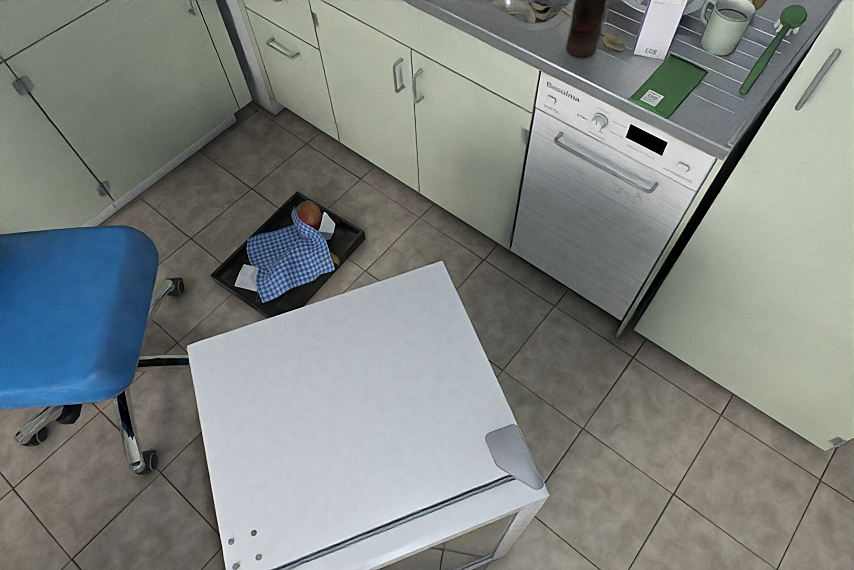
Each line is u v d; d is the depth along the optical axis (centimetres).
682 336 171.7
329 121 222.1
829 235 117.8
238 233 220.9
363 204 226.3
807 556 162.4
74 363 138.7
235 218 224.4
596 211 158.1
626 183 143.8
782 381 157.1
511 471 90.4
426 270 110.0
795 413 162.8
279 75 222.8
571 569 162.0
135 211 227.2
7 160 178.7
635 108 124.2
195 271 213.0
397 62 166.3
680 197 135.7
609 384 187.9
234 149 241.9
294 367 101.2
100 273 150.8
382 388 98.8
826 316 132.4
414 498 89.9
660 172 134.1
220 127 244.6
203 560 165.5
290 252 207.3
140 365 180.9
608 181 147.3
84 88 184.8
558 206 167.3
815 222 117.8
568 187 158.8
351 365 101.0
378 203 226.3
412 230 219.6
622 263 166.3
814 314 134.2
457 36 146.7
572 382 188.6
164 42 197.2
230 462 93.5
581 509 169.5
